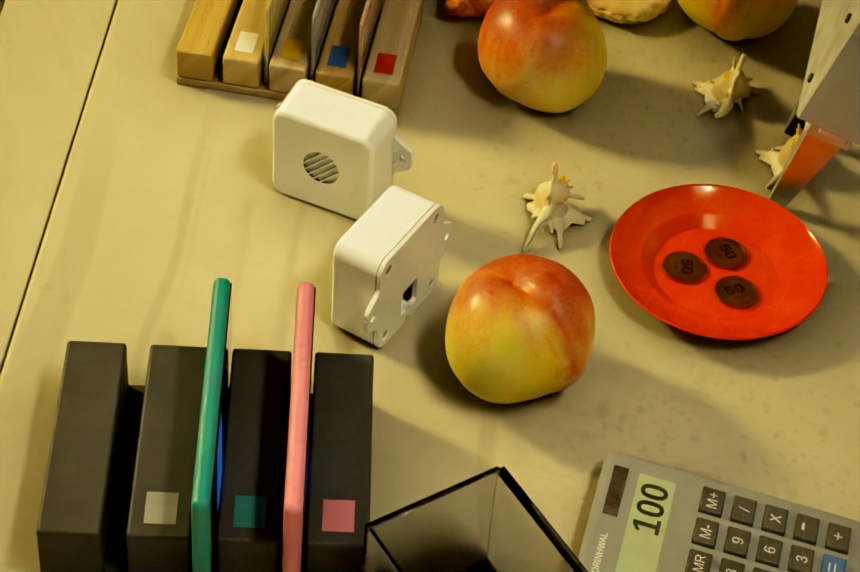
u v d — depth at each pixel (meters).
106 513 1.040
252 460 1.053
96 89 1.309
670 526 1.069
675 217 1.245
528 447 1.124
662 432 1.137
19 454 1.097
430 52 1.357
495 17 1.286
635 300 1.185
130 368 1.145
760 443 1.136
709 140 1.313
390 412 1.135
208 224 1.230
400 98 1.314
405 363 1.161
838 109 1.169
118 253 1.208
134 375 1.142
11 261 1.198
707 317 1.191
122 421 1.102
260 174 1.264
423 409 1.138
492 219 1.249
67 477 1.038
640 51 1.372
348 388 1.092
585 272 1.222
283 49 1.305
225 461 1.052
